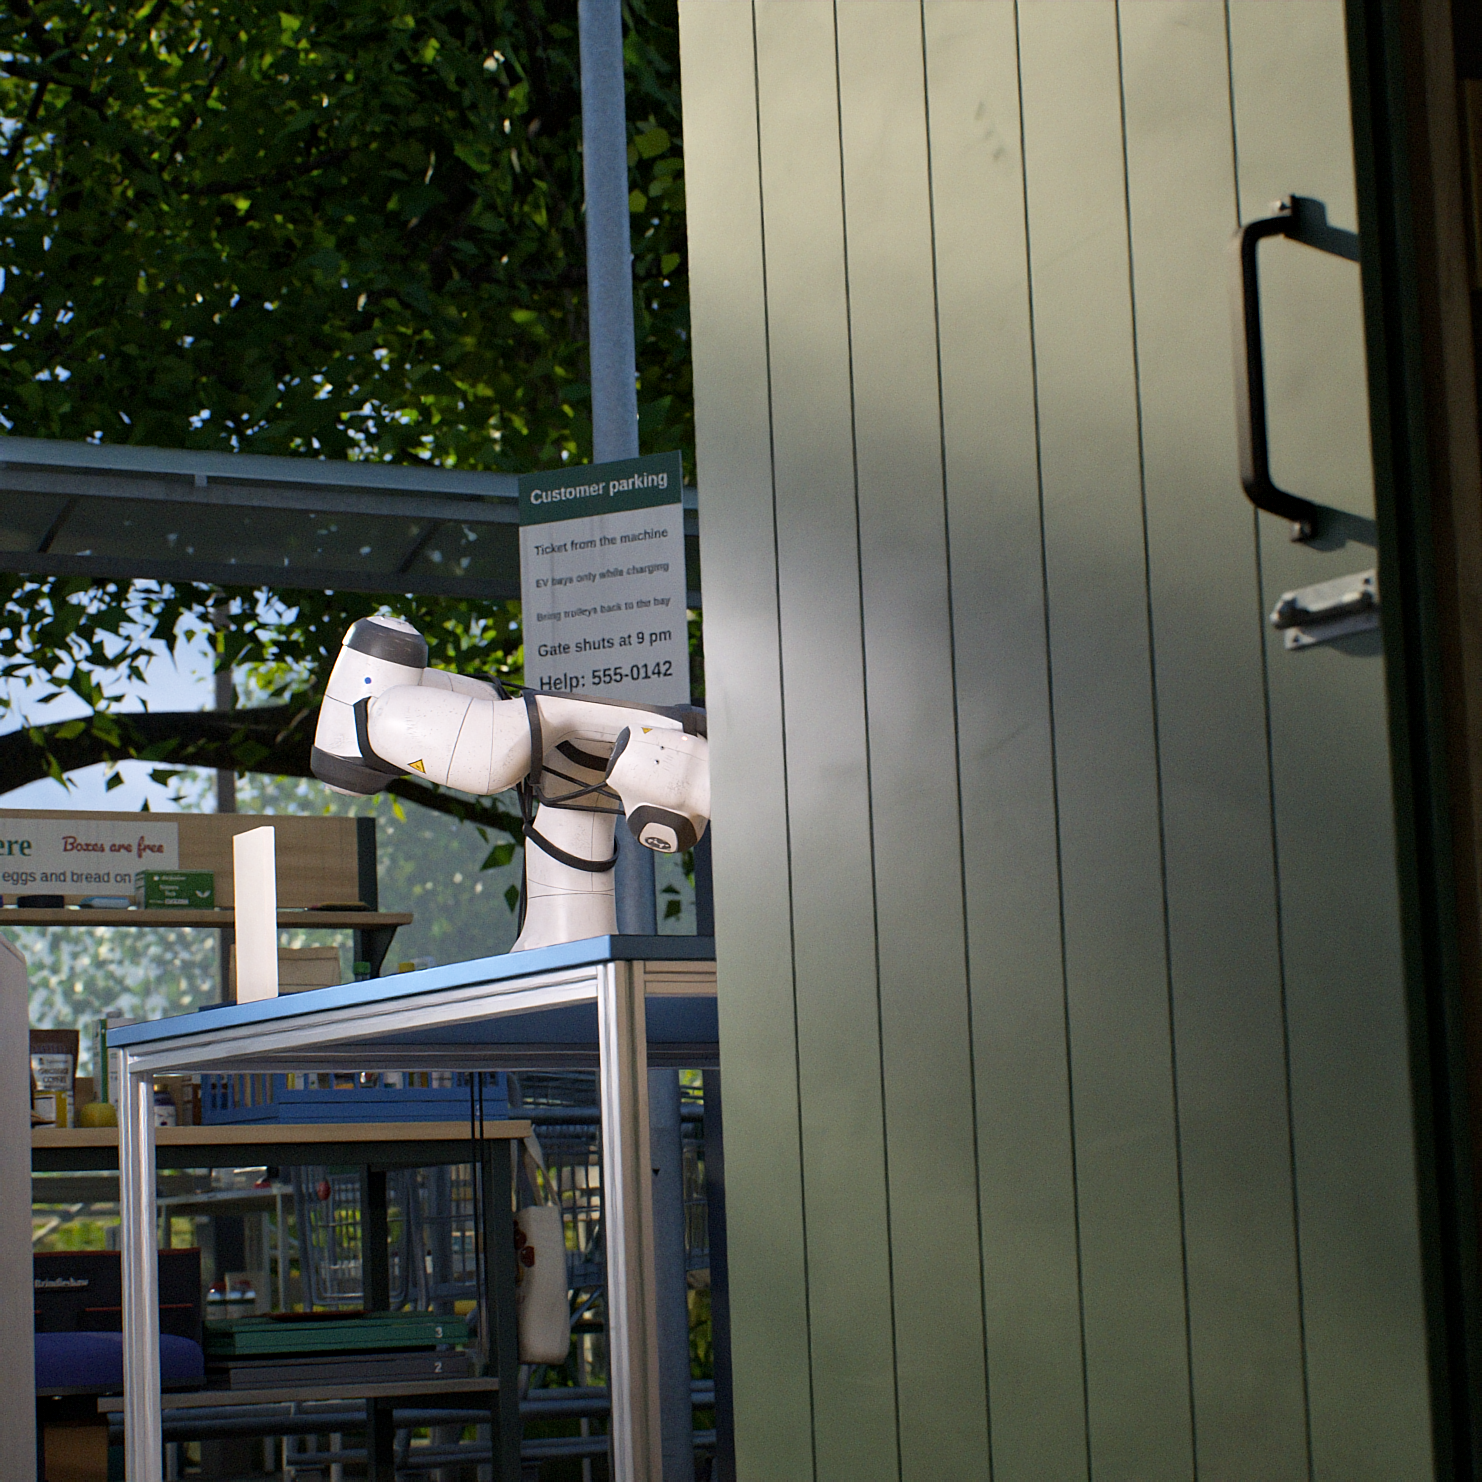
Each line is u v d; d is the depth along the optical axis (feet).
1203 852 9.134
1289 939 8.852
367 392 39.639
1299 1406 8.772
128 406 39.671
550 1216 23.963
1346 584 8.706
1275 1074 8.881
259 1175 35.532
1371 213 8.741
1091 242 9.591
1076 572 9.605
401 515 26.644
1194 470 9.207
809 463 10.697
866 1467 10.301
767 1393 10.742
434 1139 23.508
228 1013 14.949
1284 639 8.899
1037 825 9.716
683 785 15.163
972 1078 9.933
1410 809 8.577
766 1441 10.739
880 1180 10.284
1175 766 9.237
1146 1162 9.289
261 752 44.749
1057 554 9.676
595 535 24.649
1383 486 8.657
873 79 10.473
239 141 40.265
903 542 10.279
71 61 39.875
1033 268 9.802
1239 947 9.007
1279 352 8.945
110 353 40.298
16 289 41.628
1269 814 8.927
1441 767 8.632
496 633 46.023
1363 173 8.745
